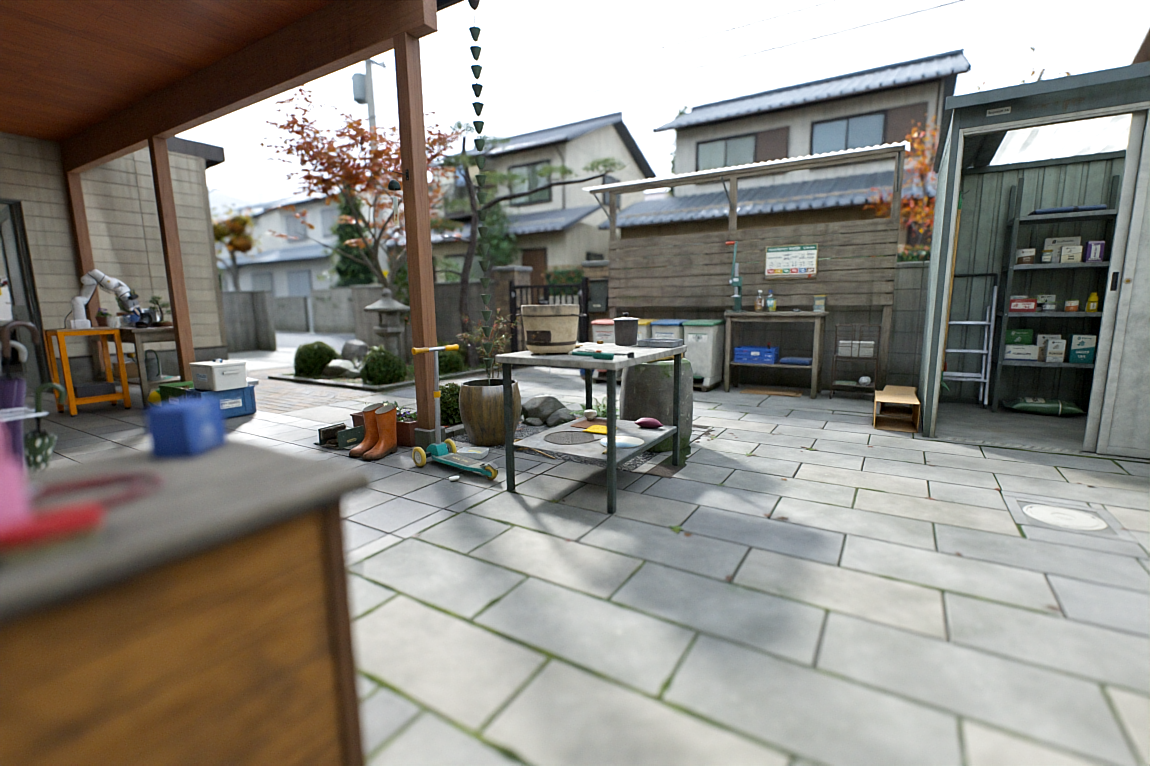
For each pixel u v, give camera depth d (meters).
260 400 5.193
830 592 1.668
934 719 1.161
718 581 1.742
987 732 1.125
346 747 0.964
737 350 5.209
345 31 3.099
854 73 14.716
